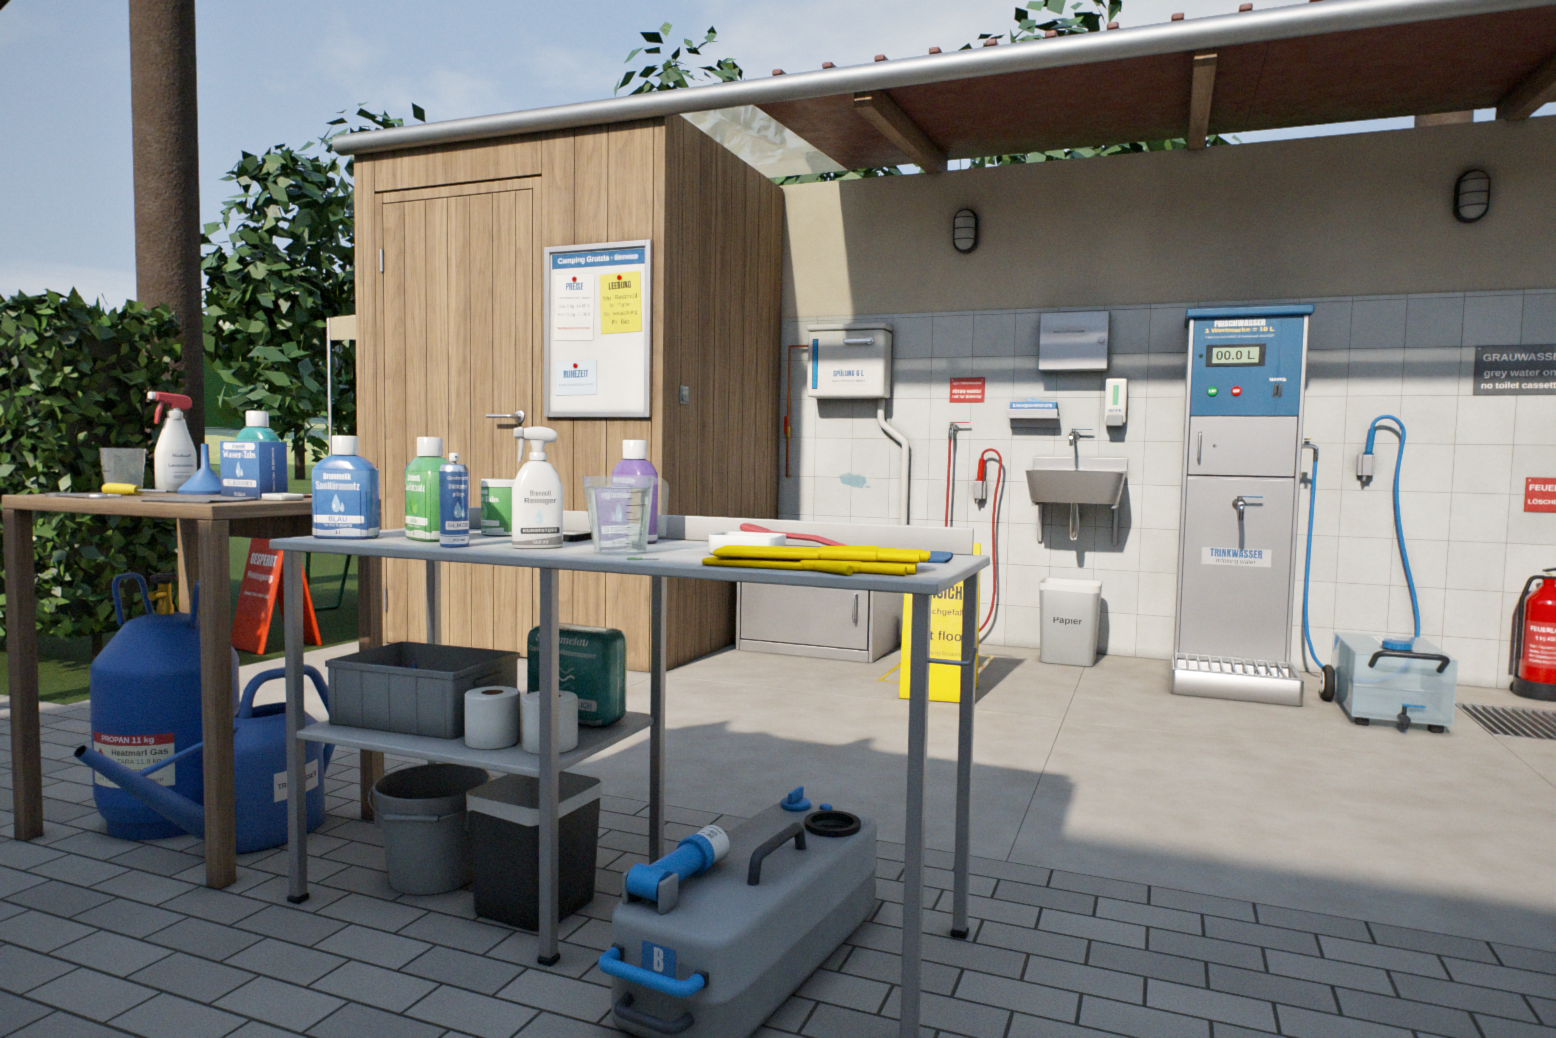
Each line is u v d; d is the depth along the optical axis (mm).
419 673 1864
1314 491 4026
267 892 1962
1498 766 2946
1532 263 3888
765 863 1666
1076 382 4547
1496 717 3558
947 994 1632
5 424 3648
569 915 1883
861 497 4964
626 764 2816
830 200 4942
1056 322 4442
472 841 1863
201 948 1738
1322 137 4130
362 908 1901
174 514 1955
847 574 1443
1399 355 4066
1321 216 4149
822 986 1650
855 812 1914
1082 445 4553
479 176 4178
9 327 3553
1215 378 4002
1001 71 3322
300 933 1799
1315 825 2433
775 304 4984
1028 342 4616
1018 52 3263
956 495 4784
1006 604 4725
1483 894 2054
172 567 3963
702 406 4253
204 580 1934
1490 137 3915
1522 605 3858
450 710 1850
